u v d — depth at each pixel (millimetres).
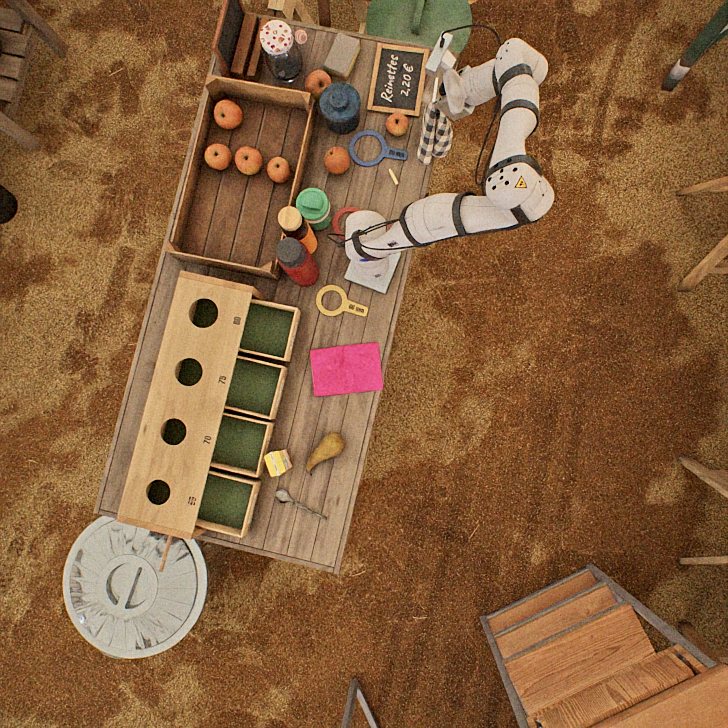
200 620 2375
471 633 2324
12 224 2547
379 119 1724
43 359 2492
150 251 2510
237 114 1677
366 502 2384
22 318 2511
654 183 2437
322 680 2335
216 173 1727
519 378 2397
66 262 2522
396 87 1722
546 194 1056
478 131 2489
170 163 2538
